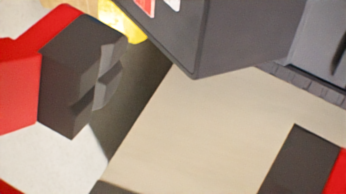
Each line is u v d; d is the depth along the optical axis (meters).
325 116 0.636
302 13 0.284
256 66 0.326
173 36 0.297
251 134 0.643
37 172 0.825
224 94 0.684
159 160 0.647
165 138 0.663
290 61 0.321
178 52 0.302
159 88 0.710
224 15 0.265
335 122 0.629
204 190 0.612
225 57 0.295
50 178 0.854
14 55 0.106
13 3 0.705
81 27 0.115
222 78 0.699
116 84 0.127
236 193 0.602
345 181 0.102
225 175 0.618
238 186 0.607
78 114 0.115
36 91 0.113
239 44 0.289
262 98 0.669
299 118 0.642
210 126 0.660
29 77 0.110
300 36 0.302
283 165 0.102
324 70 0.313
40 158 0.823
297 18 0.286
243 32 0.281
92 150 0.930
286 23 0.287
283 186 0.099
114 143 0.981
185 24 0.281
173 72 0.721
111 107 0.947
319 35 0.295
